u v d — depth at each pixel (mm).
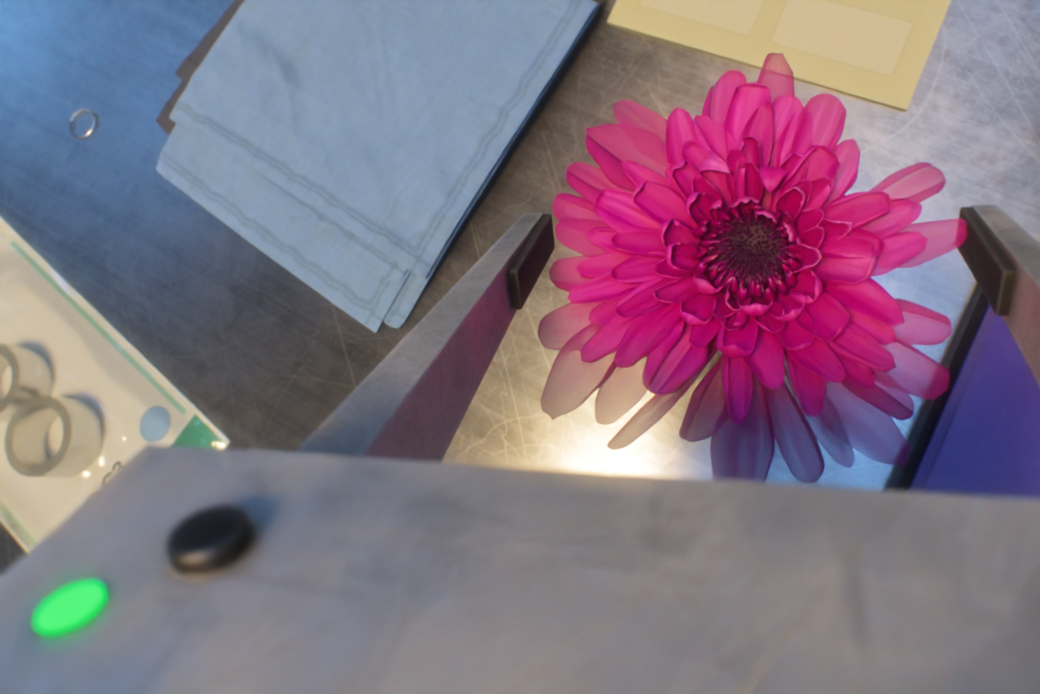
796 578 51
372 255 300
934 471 235
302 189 309
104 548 61
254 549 59
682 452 269
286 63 320
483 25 303
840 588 50
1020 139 264
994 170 264
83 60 361
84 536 62
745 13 292
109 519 64
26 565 60
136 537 62
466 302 137
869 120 276
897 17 279
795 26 287
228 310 319
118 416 320
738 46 290
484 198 303
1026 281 128
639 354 158
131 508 65
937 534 54
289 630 52
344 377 302
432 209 295
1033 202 259
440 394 121
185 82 336
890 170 271
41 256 344
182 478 68
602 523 58
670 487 61
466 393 132
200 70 329
